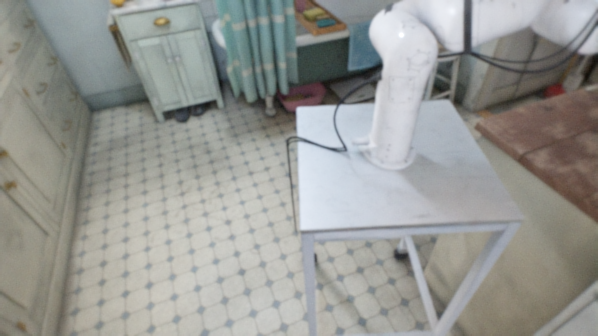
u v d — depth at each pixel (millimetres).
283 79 1945
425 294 1216
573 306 665
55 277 1457
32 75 1843
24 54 1810
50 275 1448
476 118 2311
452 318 994
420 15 671
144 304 1437
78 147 2122
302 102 2375
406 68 605
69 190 1829
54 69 2164
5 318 1127
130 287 1497
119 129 2386
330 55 2246
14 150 1462
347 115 936
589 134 852
